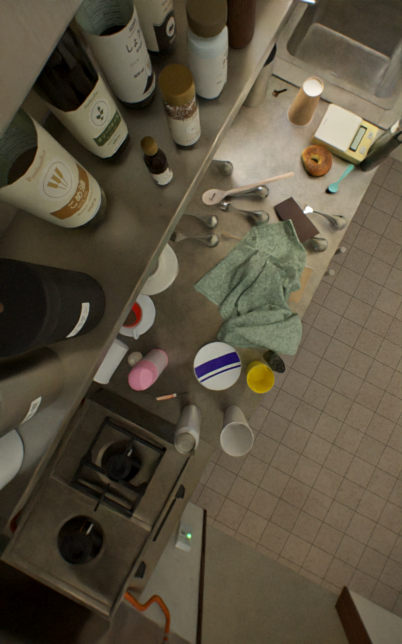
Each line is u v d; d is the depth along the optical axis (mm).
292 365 1586
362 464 1551
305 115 799
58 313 252
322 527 1530
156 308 810
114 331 366
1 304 235
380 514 1534
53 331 256
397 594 1508
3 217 354
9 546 817
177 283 815
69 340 359
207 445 959
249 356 801
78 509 841
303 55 1091
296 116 813
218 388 772
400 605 1504
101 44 277
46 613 831
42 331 237
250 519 1533
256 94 792
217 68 326
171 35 355
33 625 794
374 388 1577
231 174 809
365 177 834
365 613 1412
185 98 286
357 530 1529
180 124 323
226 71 350
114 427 833
